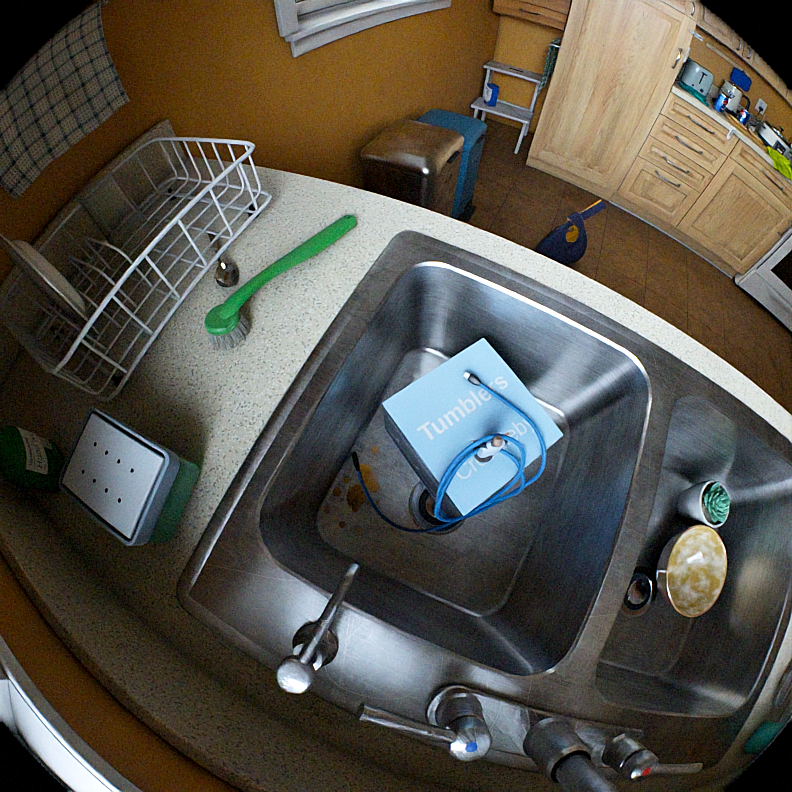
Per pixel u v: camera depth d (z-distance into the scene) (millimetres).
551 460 519
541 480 509
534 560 441
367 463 517
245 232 432
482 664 264
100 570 280
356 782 191
